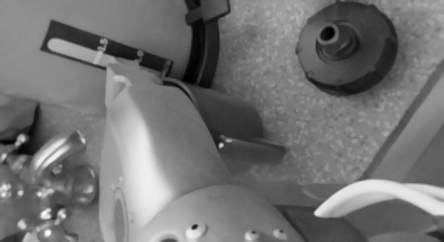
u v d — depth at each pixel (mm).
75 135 391
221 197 109
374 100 279
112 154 155
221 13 319
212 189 113
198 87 278
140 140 135
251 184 159
